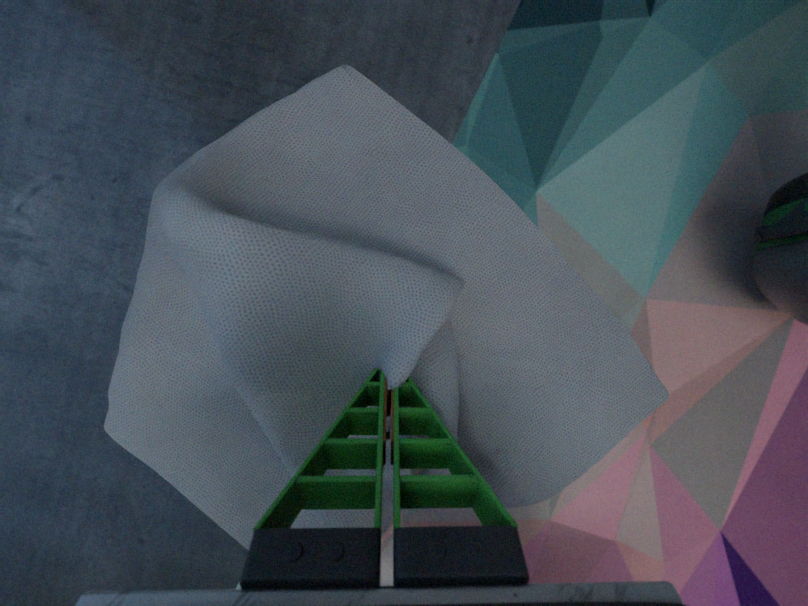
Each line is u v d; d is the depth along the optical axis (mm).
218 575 194
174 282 179
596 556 197
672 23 197
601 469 197
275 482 193
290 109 182
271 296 141
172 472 192
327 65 194
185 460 191
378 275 155
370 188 193
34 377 192
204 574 194
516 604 89
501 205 194
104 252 192
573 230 196
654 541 197
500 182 195
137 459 193
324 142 187
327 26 194
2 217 191
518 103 195
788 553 199
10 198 191
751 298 198
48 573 192
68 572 192
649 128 197
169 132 192
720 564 198
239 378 147
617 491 197
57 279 192
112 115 192
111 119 192
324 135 187
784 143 198
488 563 97
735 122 197
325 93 184
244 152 177
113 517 193
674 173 197
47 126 191
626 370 194
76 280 192
